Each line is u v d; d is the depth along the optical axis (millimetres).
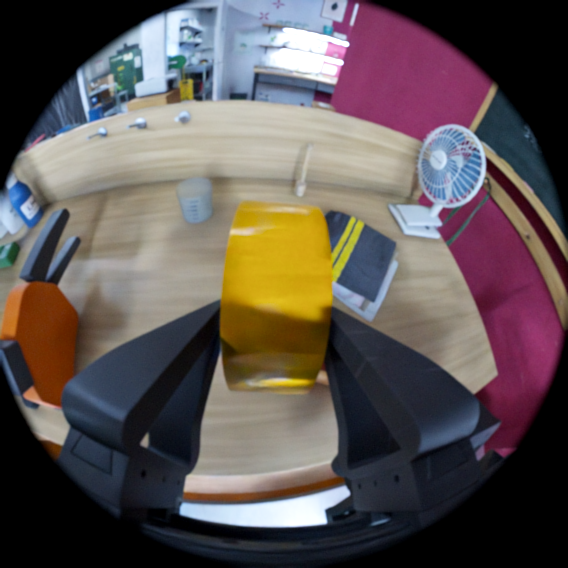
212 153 343
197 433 59
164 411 57
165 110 248
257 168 388
